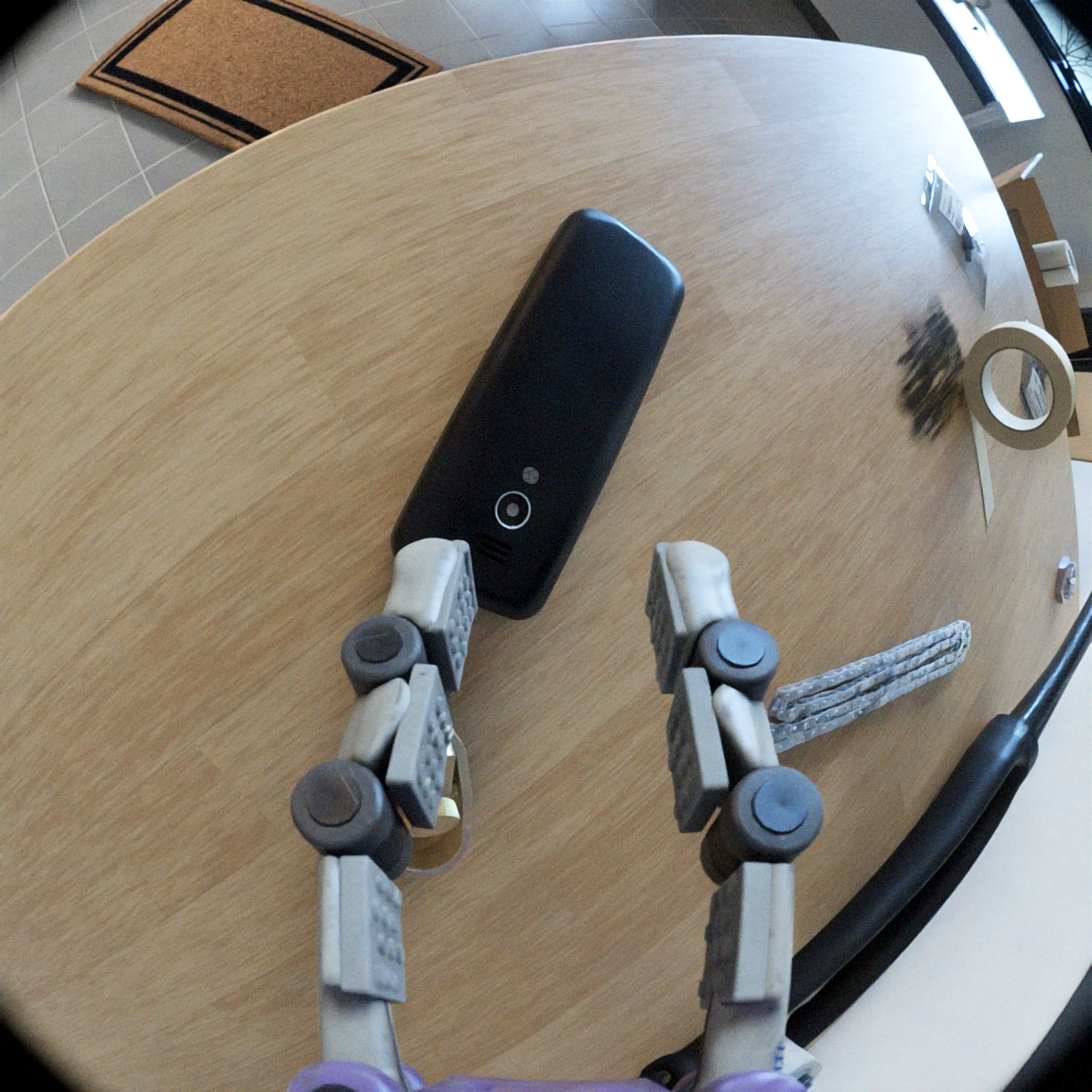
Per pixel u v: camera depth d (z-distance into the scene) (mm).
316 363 143
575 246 156
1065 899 307
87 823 117
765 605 220
